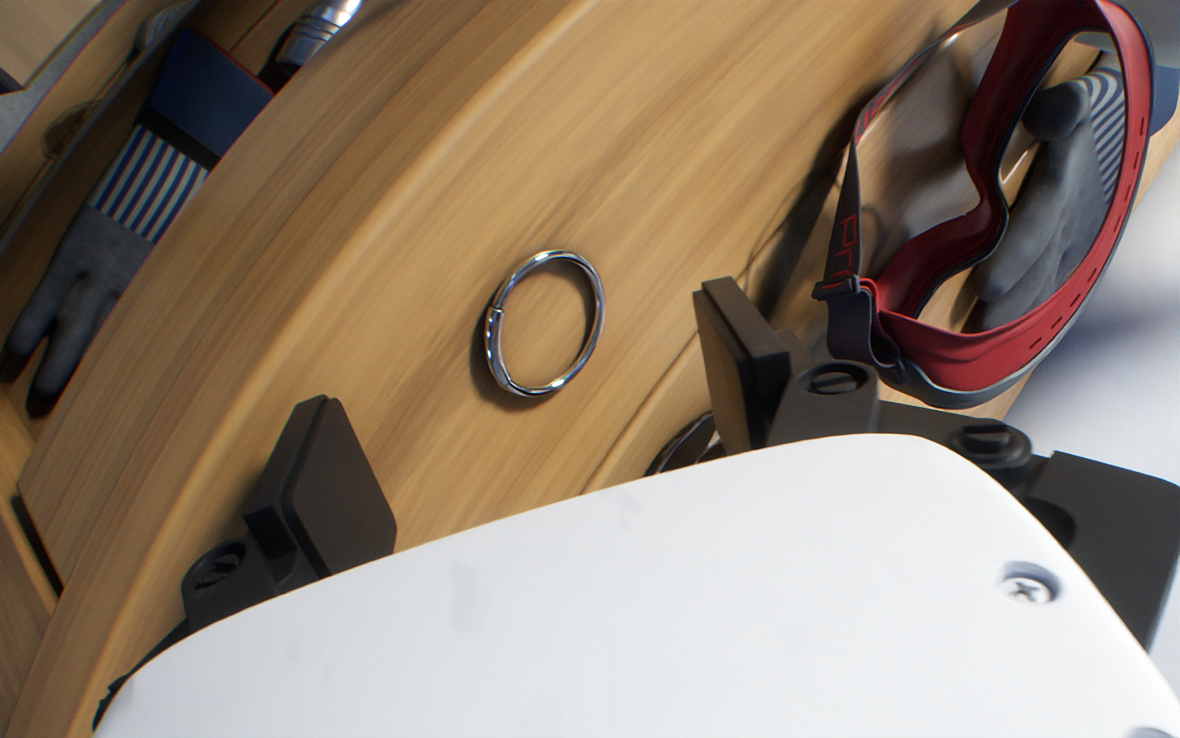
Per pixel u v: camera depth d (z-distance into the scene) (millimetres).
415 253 127
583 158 145
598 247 164
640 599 59
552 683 52
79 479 161
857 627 55
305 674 58
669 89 151
